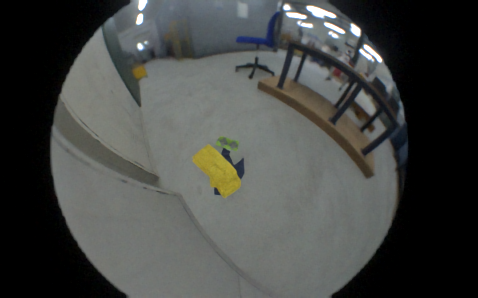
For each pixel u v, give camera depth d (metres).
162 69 1.969
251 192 0.503
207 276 0.149
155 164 0.589
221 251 0.345
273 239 0.371
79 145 0.116
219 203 0.477
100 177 0.104
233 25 1.771
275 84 0.933
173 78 1.394
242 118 0.785
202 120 0.782
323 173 0.529
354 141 0.539
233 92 1.006
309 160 0.584
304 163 0.575
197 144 0.664
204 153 0.618
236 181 0.511
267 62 1.874
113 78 0.378
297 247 0.328
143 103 1.030
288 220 0.413
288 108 0.869
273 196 0.486
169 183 0.527
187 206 0.454
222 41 2.099
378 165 0.475
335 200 0.425
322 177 0.516
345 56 0.286
